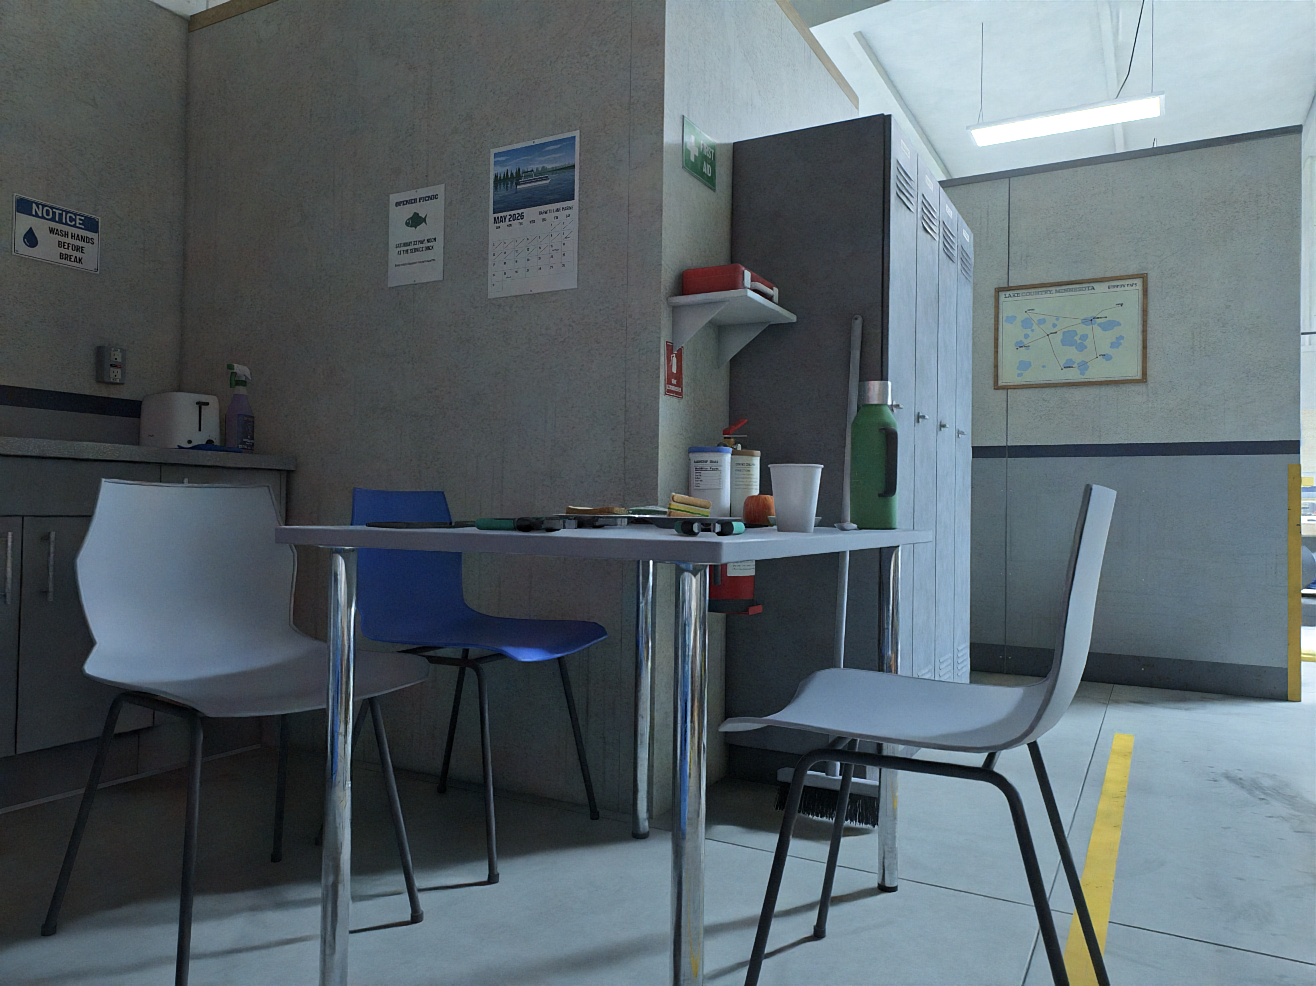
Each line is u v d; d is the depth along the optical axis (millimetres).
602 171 2396
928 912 1773
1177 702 3833
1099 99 7764
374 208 2783
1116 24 6616
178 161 3204
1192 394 4096
